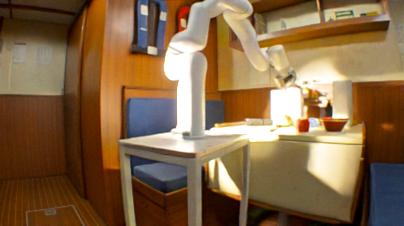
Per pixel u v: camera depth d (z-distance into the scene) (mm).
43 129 2040
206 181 1146
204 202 1152
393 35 904
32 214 1141
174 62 742
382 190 612
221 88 1981
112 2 1228
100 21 1283
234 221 1365
